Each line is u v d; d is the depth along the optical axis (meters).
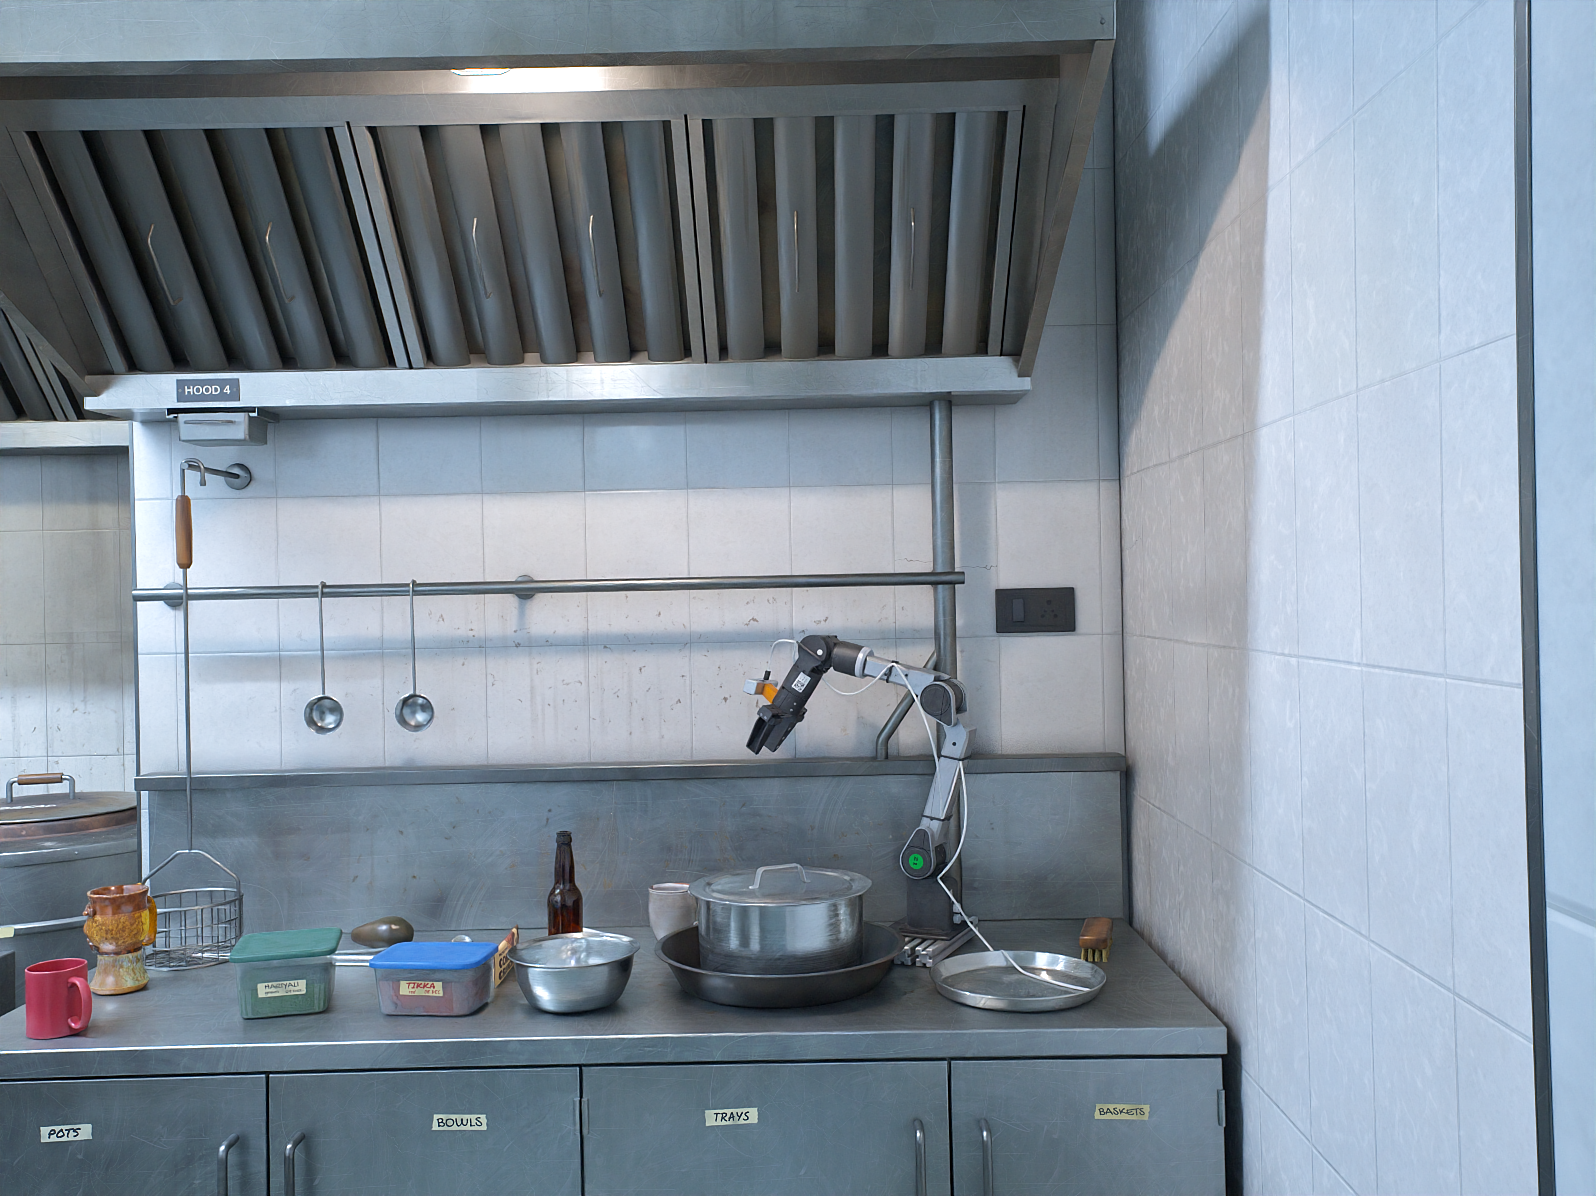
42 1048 2.041
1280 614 1.798
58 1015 2.086
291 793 2.689
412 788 2.685
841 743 2.716
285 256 2.376
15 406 3.562
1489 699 1.252
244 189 2.296
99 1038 2.079
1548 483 0.399
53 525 3.744
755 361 2.519
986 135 2.234
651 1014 2.119
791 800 2.675
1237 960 2.020
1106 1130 2.019
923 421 2.712
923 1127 2.005
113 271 2.396
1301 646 1.724
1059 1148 2.020
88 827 3.131
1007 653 2.711
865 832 2.673
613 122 2.255
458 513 2.725
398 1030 2.073
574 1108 2.023
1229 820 2.040
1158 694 2.442
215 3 1.805
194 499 2.732
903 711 2.638
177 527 2.519
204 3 1.806
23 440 3.542
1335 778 1.622
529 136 2.232
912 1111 2.023
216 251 2.370
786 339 2.493
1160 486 2.398
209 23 1.806
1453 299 1.306
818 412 2.715
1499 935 1.246
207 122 2.213
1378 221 1.472
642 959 2.439
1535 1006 0.412
